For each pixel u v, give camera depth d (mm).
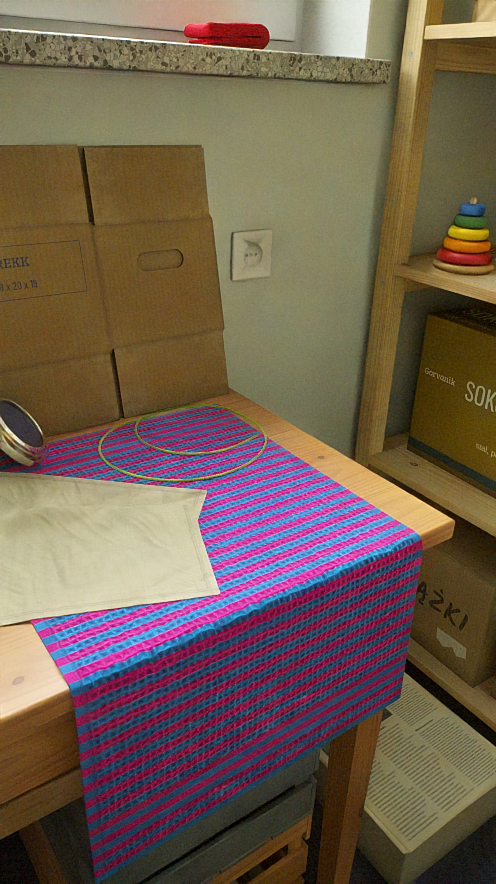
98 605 659
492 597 1325
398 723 1351
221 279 1161
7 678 580
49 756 639
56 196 928
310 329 1322
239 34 1025
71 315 965
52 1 993
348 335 1387
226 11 1144
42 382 957
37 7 985
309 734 806
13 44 822
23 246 914
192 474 894
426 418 1428
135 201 993
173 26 1104
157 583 692
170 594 678
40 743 627
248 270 1174
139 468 903
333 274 1301
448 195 1398
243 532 780
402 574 786
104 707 592
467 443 1351
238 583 698
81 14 1021
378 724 983
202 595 677
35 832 1081
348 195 1249
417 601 1507
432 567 1443
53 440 972
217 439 986
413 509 842
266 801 943
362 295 1367
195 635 632
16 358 932
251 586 693
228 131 1065
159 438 983
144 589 683
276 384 1326
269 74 1029
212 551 745
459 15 1237
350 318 1372
